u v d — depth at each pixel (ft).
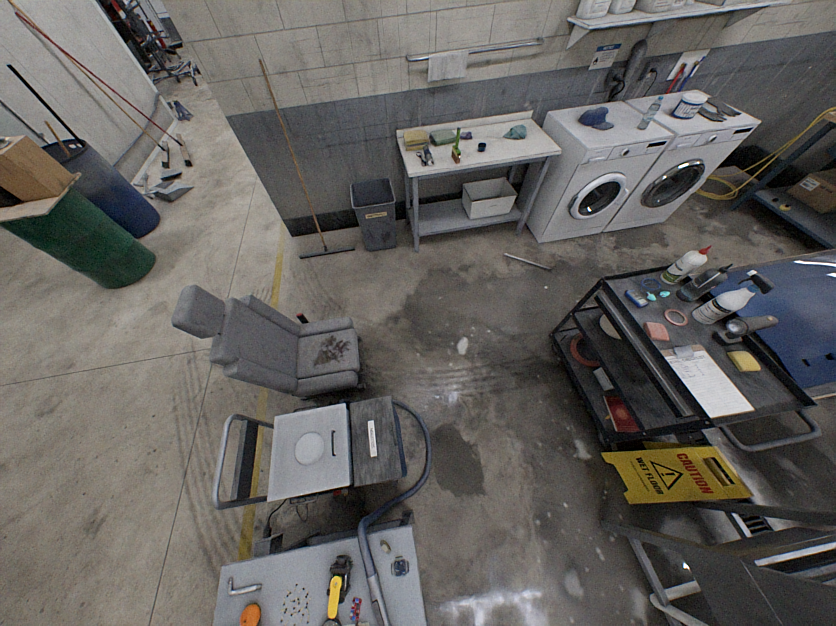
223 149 14.053
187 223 10.789
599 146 6.347
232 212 11.013
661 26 6.321
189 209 11.305
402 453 4.916
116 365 7.464
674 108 7.122
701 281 4.144
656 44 6.853
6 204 6.826
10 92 8.632
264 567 3.023
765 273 4.846
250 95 6.318
